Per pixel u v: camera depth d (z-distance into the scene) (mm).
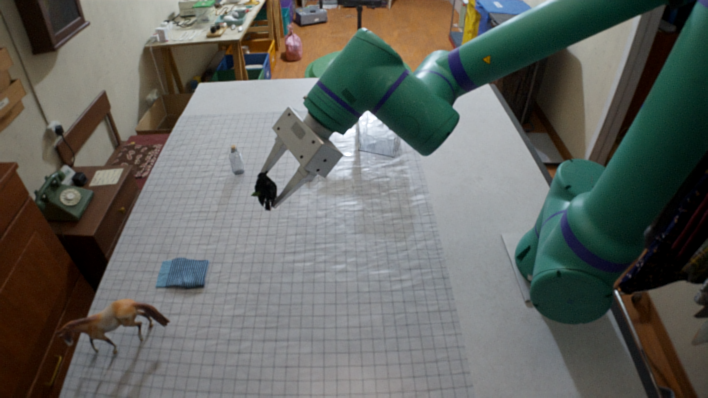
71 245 1428
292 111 728
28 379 1039
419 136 673
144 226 1103
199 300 928
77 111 1795
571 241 648
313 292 954
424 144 678
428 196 1206
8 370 959
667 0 486
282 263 1018
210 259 1022
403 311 916
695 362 1431
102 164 2051
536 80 2764
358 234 1093
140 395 739
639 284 1367
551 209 820
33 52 1408
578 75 2552
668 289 1674
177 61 3033
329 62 2172
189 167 1304
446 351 839
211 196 1200
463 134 1454
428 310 918
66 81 1684
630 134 537
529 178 1273
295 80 1760
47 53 1517
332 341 859
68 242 1416
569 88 2690
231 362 814
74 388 729
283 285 968
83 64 1813
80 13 1572
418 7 5332
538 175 1285
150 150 2059
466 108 1593
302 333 872
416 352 839
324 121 676
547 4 595
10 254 1028
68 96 1711
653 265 1279
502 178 1272
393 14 5068
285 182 1249
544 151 2779
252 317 899
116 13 2076
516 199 1199
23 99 1390
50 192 1419
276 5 3985
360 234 1093
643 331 1739
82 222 1424
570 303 691
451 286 967
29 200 1131
